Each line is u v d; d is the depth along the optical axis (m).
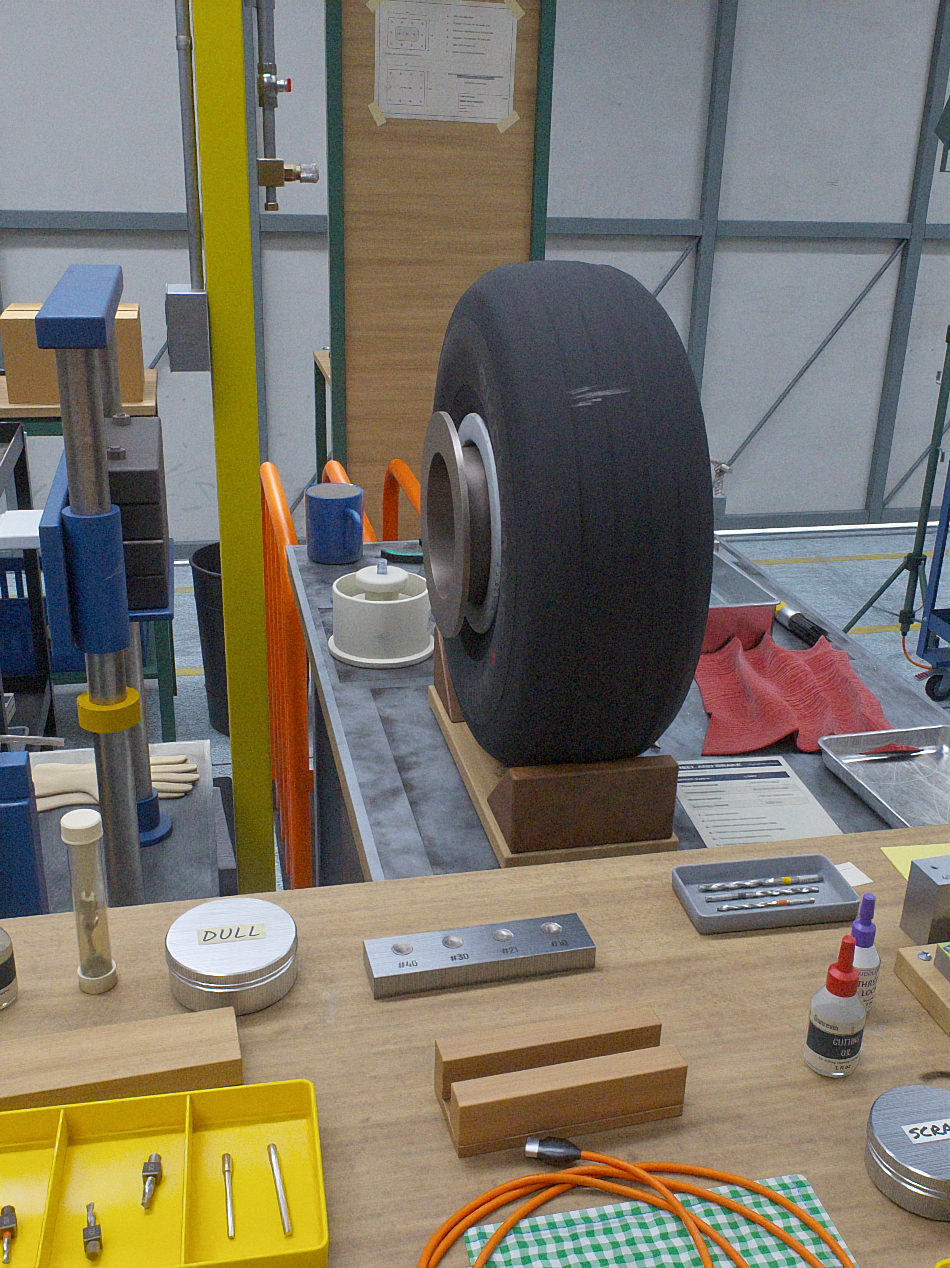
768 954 0.806
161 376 3.901
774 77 4.043
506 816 1.022
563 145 3.974
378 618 1.388
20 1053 0.675
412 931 0.818
